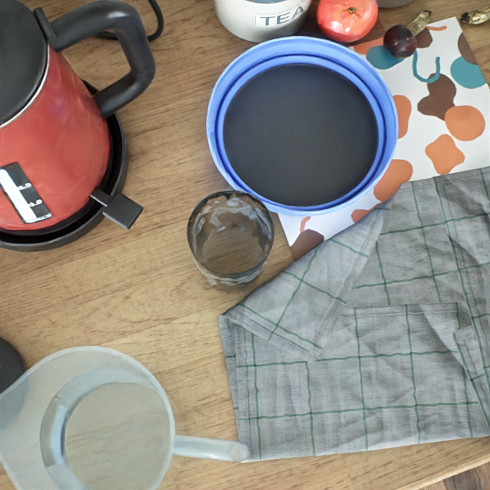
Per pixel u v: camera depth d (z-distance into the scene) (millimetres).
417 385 733
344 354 740
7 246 754
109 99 736
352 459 723
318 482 717
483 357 737
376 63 815
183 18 831
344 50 785
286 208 765
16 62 575
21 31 582
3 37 579
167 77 814
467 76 812
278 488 716
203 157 793
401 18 832
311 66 811
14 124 582
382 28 829
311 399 733
